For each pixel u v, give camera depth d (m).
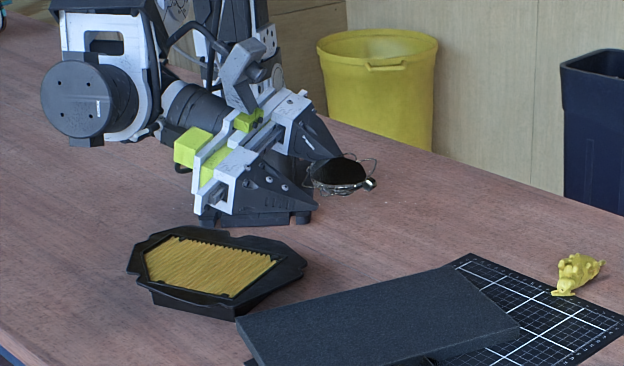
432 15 3.690
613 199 2.875
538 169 3.623
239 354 0.821
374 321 0.839
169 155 1.254
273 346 0.802
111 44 0.797
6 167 1.214
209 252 0.941
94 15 0.751
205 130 0.791
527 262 0.978
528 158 3.637
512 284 0.931
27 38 1.816
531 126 3.561
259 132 0.817
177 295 0.859
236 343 0.837
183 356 0.818
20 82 1.553
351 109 3.524
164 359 0.814
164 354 0.821
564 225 1.059
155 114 0.776
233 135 0.786
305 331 0.824
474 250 1.003
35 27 1.896
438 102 3.862
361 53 3.800
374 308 0.860
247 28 0.969
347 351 0.795
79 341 0.839
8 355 0.907
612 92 2.693
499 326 0.832
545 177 3.615
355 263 0.975
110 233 1.039
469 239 1.027
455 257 0.988
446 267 0.932
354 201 1.118
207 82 0.935
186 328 0.859
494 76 3.590
